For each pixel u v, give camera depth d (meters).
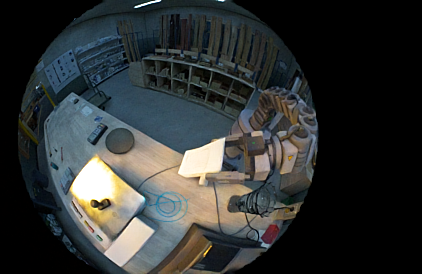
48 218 0.476
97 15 1.145
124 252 0.210
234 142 0.222
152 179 0.498
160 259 0.256
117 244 0.230
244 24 1.353
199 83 1.851
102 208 0.302
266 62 1.966
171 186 0.476
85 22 1.106
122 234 0.262
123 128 0.667
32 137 1.445
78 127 0.727
